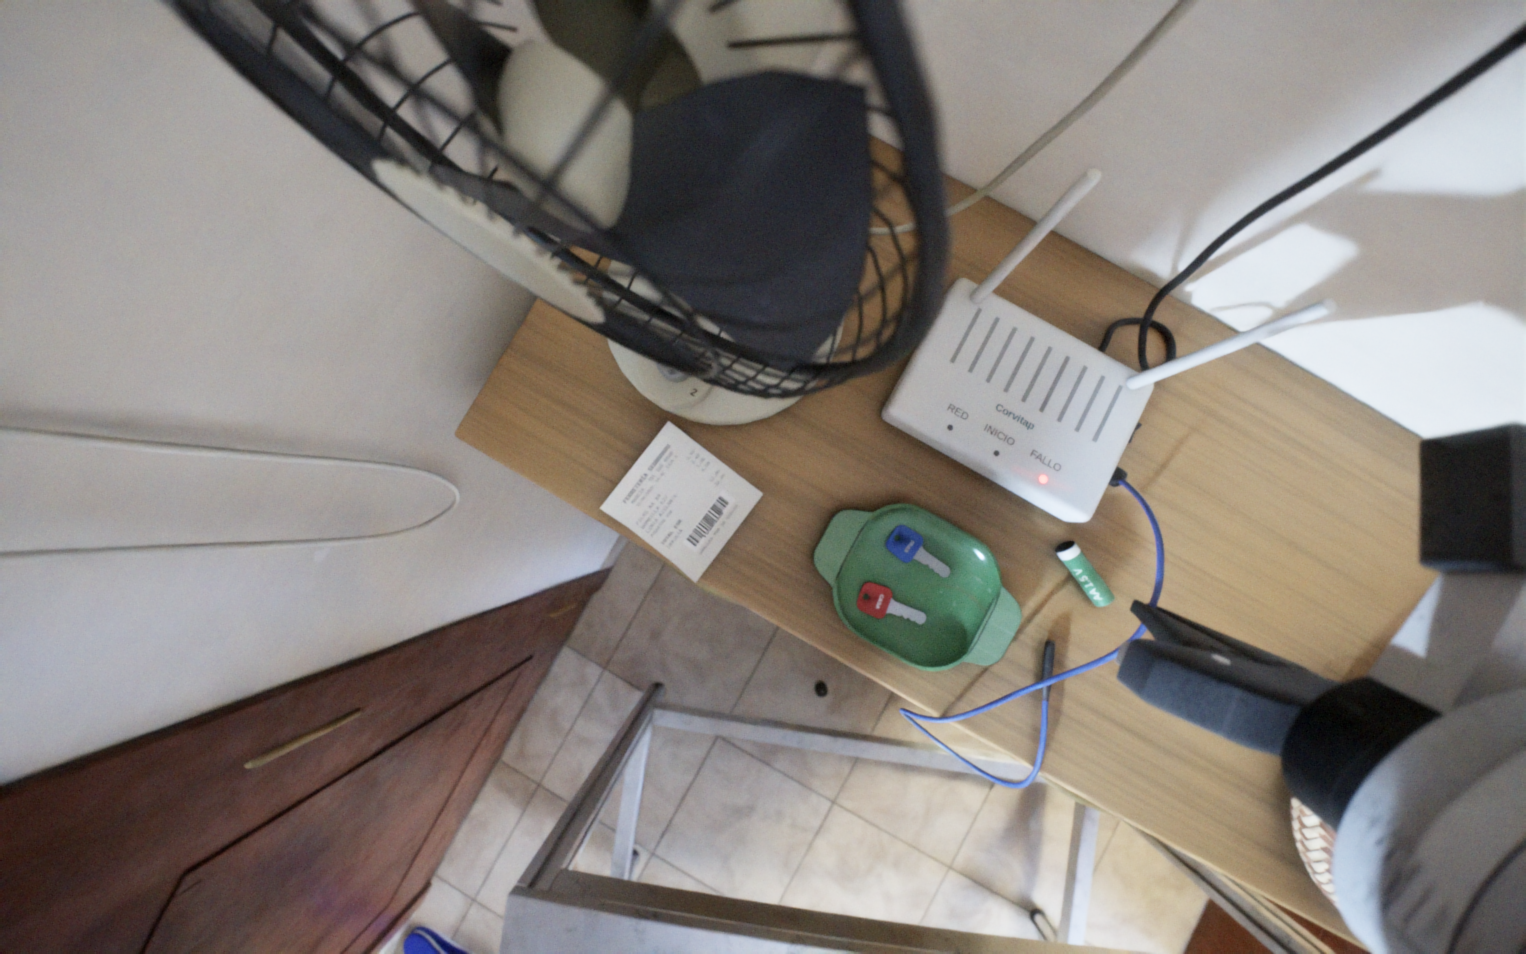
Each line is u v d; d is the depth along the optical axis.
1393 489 0.336
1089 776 0.318
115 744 0.259
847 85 0.079
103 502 0.204
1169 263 0.330
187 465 0.230
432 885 1.098
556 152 0.112
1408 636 0.135
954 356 0.313
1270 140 0.234
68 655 0.218
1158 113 0.250
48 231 0.153
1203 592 0.329
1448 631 0.126
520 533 0.624
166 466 0.222
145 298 0.186
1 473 0.169
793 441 0.339
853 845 1.109
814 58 0.144
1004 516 0.334
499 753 1.103
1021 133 0.302
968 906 1.096
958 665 0.325
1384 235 0.242
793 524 0.333
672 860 1.105
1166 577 0.330
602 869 1.103
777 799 1.119
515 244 0.104
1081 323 0.347
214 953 0.443
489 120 0.105
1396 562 0.331
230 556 0.274
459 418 0.404
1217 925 1.047
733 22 0.109
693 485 0.335
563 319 0.346
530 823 1.112
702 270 0.141
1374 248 0.250
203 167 0.182
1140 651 0.176
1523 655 0.116
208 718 0.305
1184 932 1.089
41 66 0.134
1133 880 1.101
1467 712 0.106
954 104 0.308
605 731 1.132
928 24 0.271
